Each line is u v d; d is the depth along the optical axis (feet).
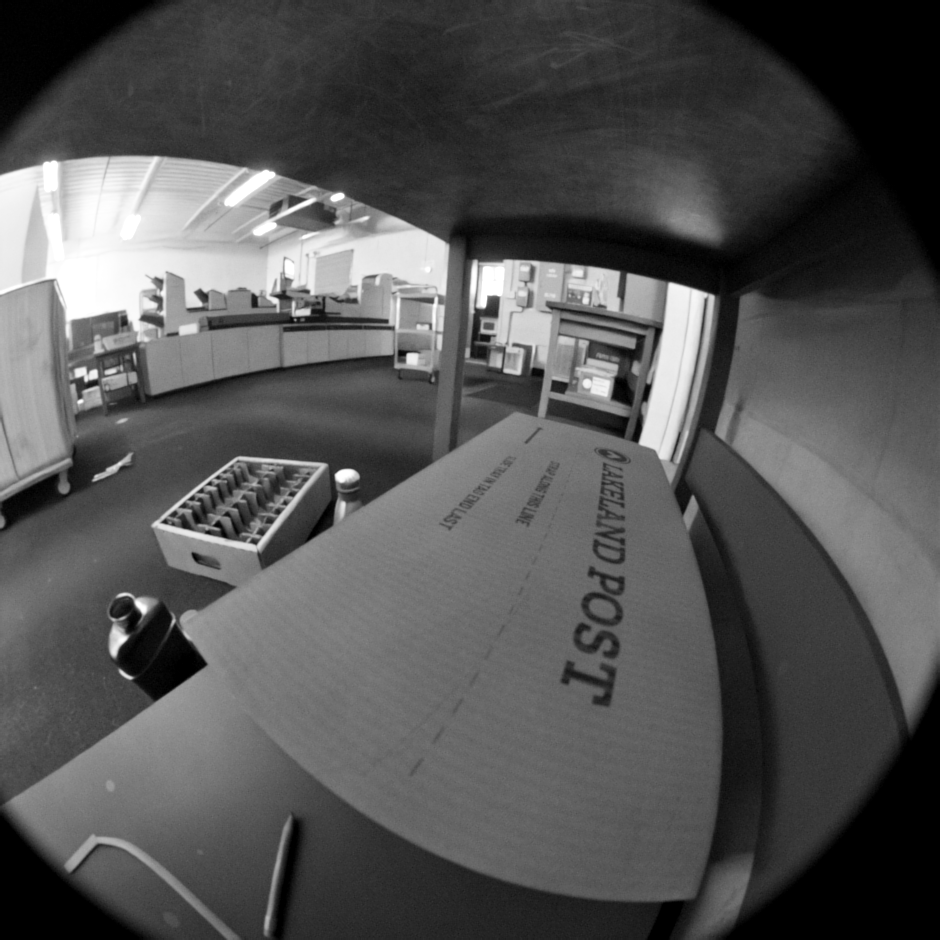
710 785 0.177
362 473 3.696
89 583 1.450
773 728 0.258
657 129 0.370
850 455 0.399
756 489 0.801
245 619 0.489
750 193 0.389
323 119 0.561
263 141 0.612
